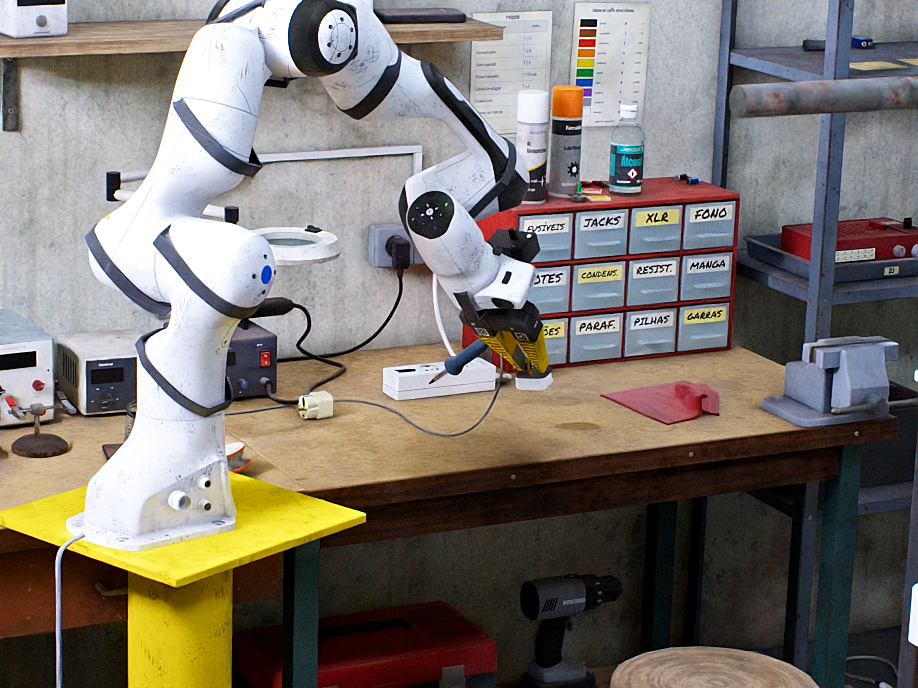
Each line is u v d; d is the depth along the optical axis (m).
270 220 3.967
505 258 3.398
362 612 4.096
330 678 3.875
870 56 4.235
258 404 3.767
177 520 3.064
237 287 2.980
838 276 4.140
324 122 3.967
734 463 3.751
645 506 4.442
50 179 3.783
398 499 3.438
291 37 3.064
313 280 4.028
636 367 4.044
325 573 4.175
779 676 3.488
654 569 4.390
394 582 4.241
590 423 3.725
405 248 4.013
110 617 3.315
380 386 3.885
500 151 3.352
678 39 4.231
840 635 3.924
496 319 3.451
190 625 3.122
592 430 3.690
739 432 3.704
